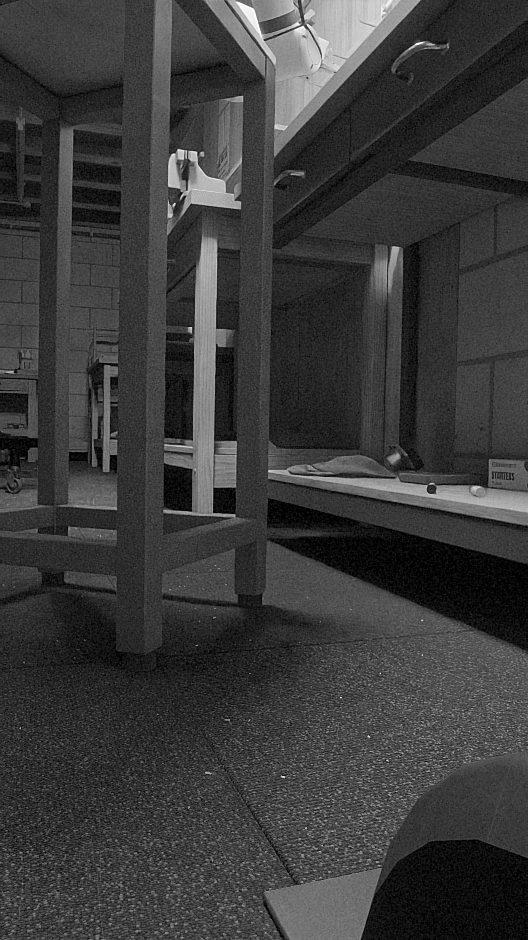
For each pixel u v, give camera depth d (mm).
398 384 2006
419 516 1056
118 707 668
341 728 630
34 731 608
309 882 405
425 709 677
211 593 1171
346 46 2320
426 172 1296
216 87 1062
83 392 7320
